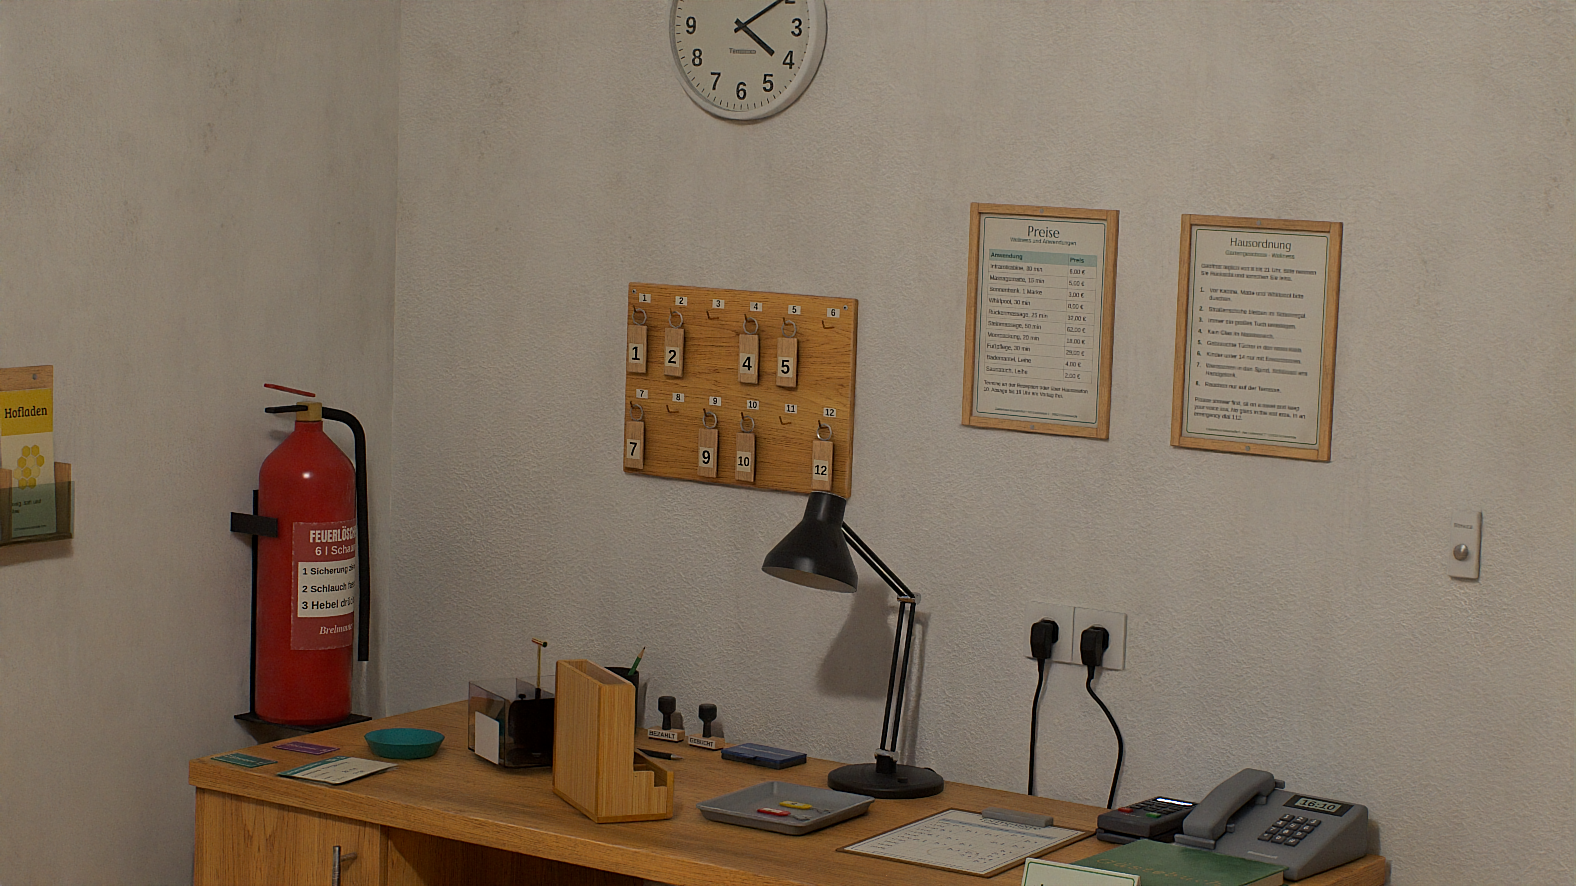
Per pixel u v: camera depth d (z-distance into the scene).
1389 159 4.160
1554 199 4.038
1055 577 4.488
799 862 4.062
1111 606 4.441
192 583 4.809
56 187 4.504
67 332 4.547
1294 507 4.272
